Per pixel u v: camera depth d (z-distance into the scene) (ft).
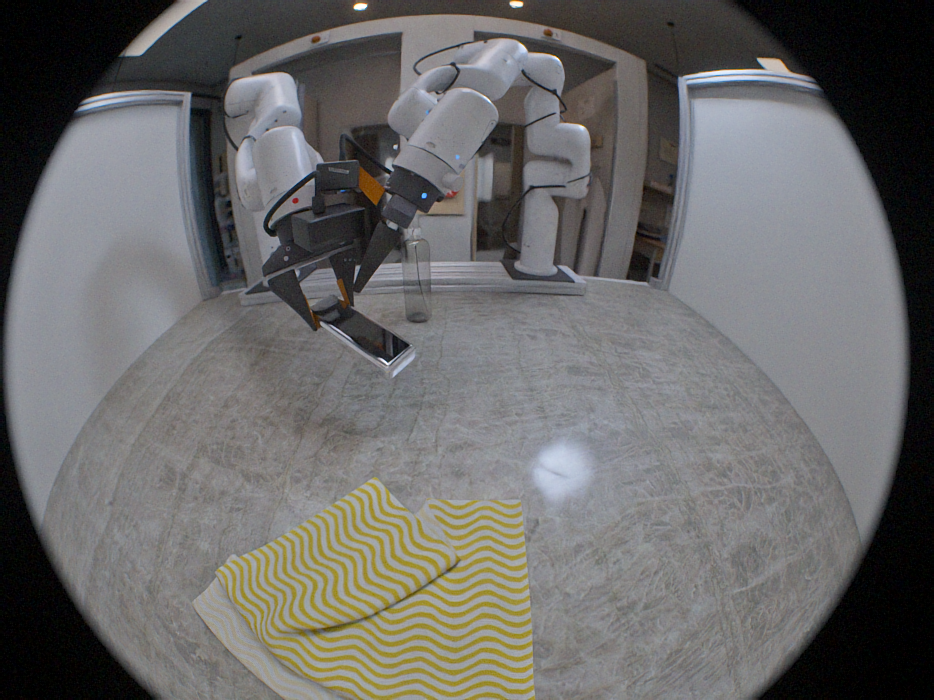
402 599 0.593
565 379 1.424
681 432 1.068
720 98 0.963
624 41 3.342
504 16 3.627
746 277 1.563
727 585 0.420
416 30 2.303
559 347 1.679
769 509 0.580
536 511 0.841
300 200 0.850
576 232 6.487
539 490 0.909
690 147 1.736
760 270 1.370
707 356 1.627
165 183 1.460
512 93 5.920
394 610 0.562
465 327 1.864
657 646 0.356
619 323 1.987
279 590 0.522
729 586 0.412
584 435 1.110
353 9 2.783
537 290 2.394
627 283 2.866
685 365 1.529
